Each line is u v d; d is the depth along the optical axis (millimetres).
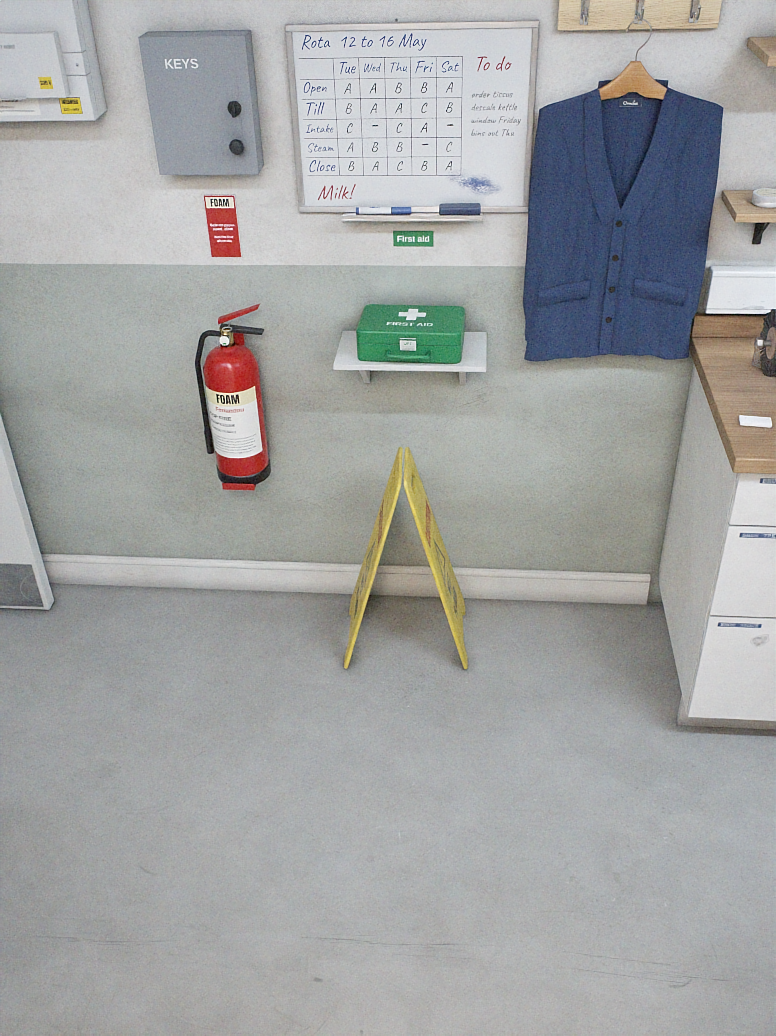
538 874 2326
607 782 2536
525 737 2666
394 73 2266
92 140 2426
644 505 2893
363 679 2861
